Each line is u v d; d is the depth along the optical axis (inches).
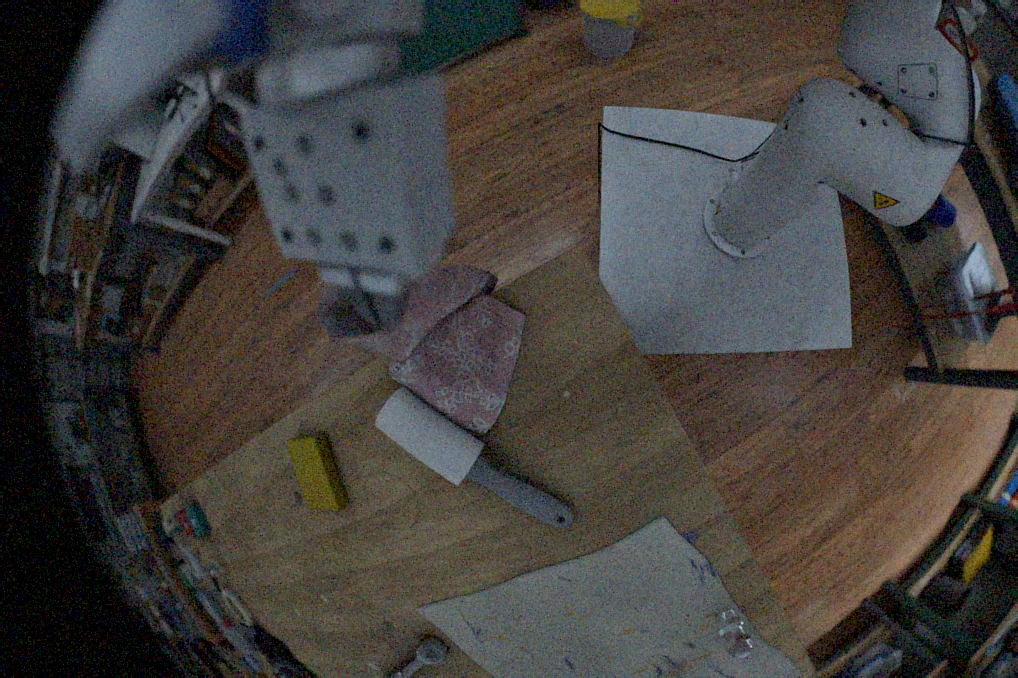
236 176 41.96
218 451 40.87
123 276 31.17
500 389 12.68
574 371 12.91
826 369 45.74
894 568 38.34
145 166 20.42
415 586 11.06
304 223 4.05
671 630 10.82
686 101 52.46
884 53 6.67
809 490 42.67
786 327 19.11
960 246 39.44
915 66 6.25
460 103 52.39
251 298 46.83
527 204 49.38
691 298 19.37
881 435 43.76
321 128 3.13
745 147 20.93
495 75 53.32
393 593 10.88
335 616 10.08
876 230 41.73
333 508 10.72
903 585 33.18
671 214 20.12
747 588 11.22
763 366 45.91
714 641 10.58
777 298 19.38
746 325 19.13
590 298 13.34
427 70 50.03
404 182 3.75
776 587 39.58
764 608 10.93
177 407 41.49
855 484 42.49
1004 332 46.18
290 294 47.07
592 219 49.05
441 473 10.32
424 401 11.54
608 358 12.99
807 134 9.05
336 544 11.21
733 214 16.84
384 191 3.76
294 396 44.23
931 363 38.19
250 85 39.39
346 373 45.20
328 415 12.39
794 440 44.10
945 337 37.01
